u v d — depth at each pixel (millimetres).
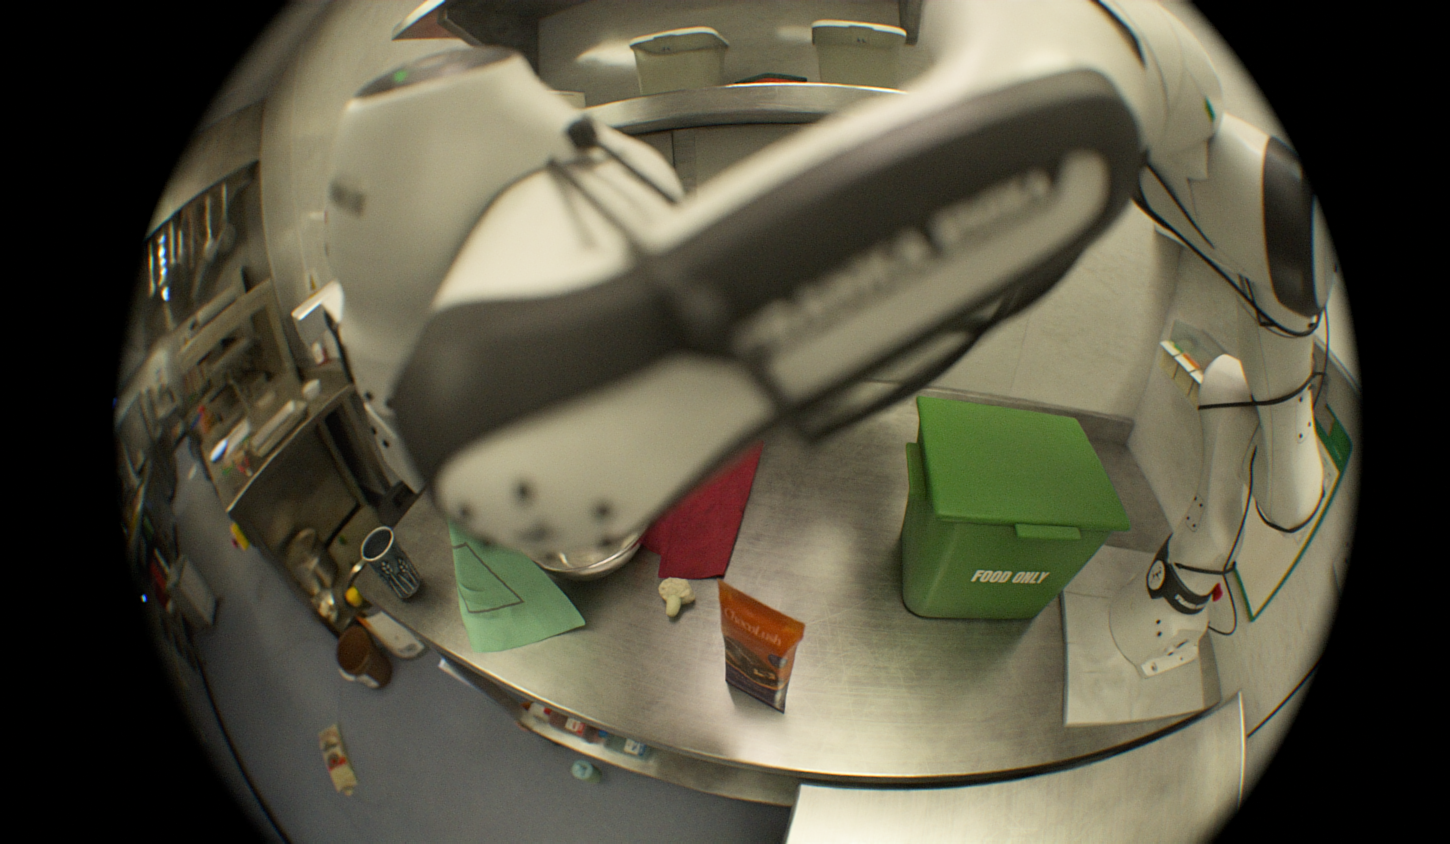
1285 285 51
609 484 102
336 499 1502
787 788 815
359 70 520
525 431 87
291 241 950
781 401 95
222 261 1191
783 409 97
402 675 1129
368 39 448
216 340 660
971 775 310
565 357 80
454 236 129
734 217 74
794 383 100
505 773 921
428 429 84
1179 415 527
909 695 403
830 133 73
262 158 674
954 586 430
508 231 106
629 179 138
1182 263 464
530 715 915
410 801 711
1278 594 157
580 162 132
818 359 95
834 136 72
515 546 117
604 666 449
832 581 544
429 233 118
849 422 119
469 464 88
